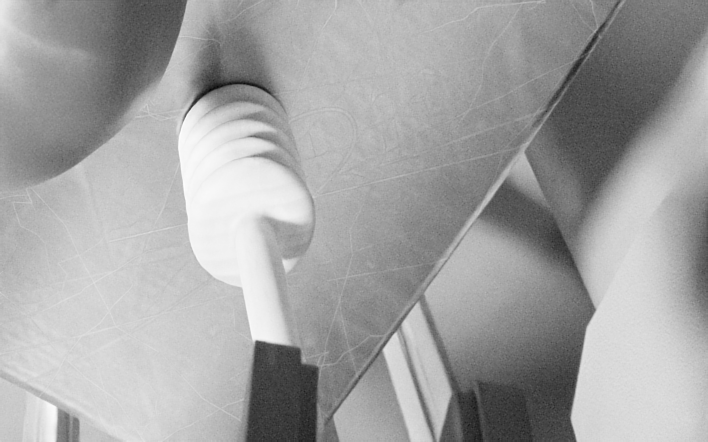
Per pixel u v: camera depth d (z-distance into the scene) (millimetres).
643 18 282
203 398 215
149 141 194
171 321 209
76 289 207
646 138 261
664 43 269
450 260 1195
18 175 138
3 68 129
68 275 206
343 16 184
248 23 185
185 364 212
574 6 181
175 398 216
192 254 203
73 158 142
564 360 1241
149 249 203
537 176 346
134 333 210
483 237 1182
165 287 206
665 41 269
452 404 110
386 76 187
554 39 183
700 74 250
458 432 106
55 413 1033
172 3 137
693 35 258
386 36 185
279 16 184
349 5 183
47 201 200
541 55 184
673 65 262
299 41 186
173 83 190
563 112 307
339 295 205
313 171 195
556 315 1217
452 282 1205
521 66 185
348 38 185
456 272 1200
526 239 1180
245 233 165
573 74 186
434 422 735
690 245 209
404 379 773
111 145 195
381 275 203
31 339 212
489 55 185
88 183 198
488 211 1169
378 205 197
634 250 225
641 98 269
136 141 194
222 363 212
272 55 187
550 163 316
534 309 1215
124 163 196
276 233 169
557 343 1232
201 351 211
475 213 197
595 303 292
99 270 205
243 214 168
